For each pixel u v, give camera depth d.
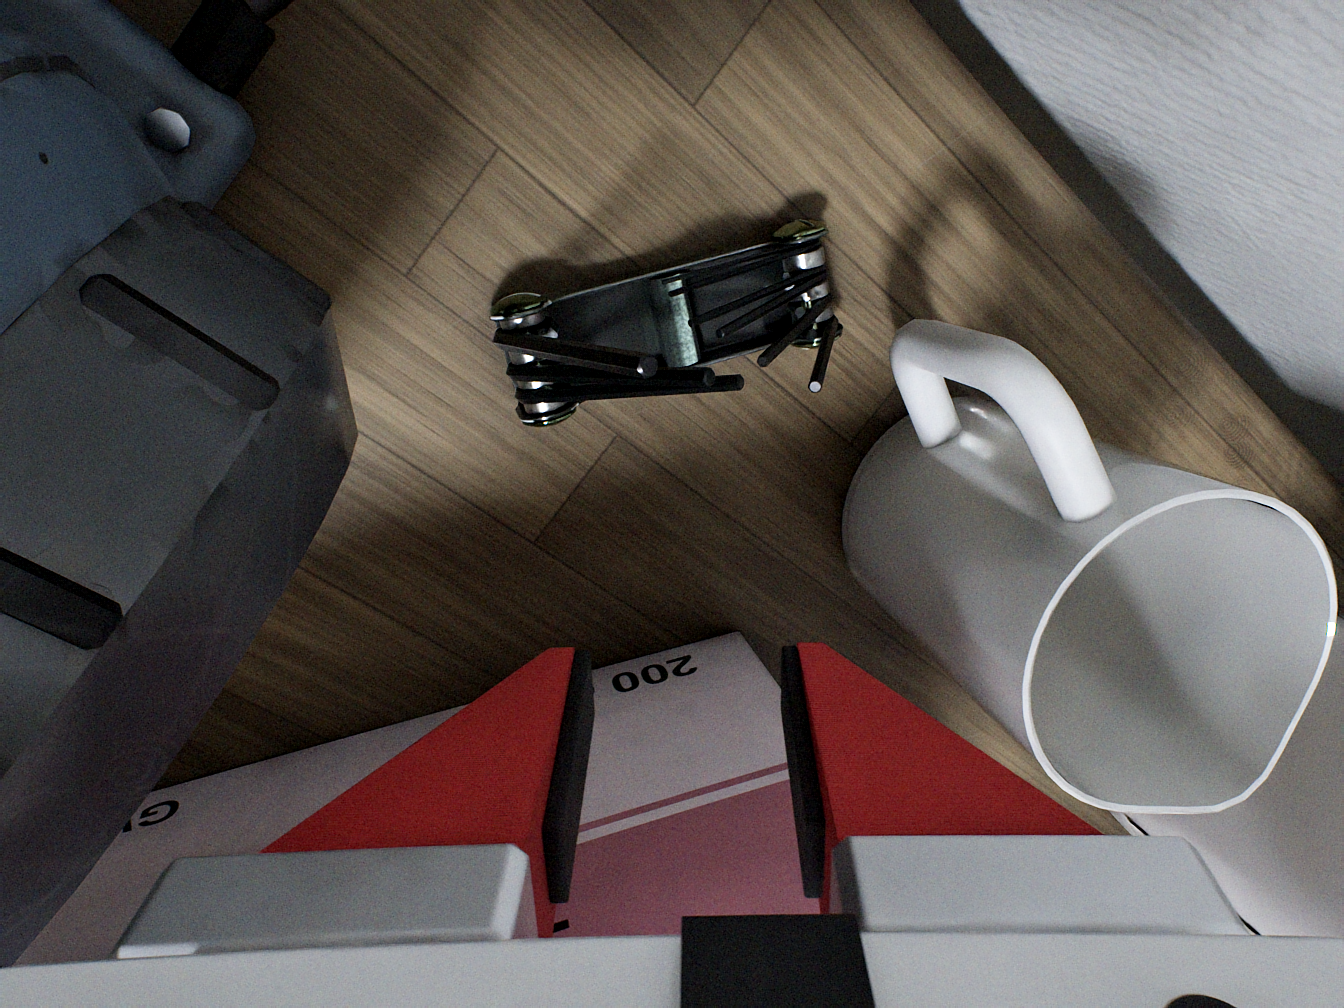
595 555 0.315
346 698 0.307
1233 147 0.311
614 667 0.325
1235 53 0.275
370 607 0.300
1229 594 0.283
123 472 0.111
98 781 0.113
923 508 0.286
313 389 0.138
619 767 0.275
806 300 0.290
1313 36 0.251
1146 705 0.297
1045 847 0.089
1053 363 0.338
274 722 0.304
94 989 0.070
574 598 0.317
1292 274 0.353
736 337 0.303
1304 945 0.071
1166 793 0.266
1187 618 0.295
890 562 0.298
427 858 0.089
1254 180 0.319
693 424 0.310
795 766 0.115
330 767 0.296
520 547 0.307
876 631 0.353
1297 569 0.258
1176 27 0.281
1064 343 0.337
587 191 0.280
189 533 0.113
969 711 0.376
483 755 0.109
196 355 0.120
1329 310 0.358
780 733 0.279
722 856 0.237
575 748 0.116
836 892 0.088
